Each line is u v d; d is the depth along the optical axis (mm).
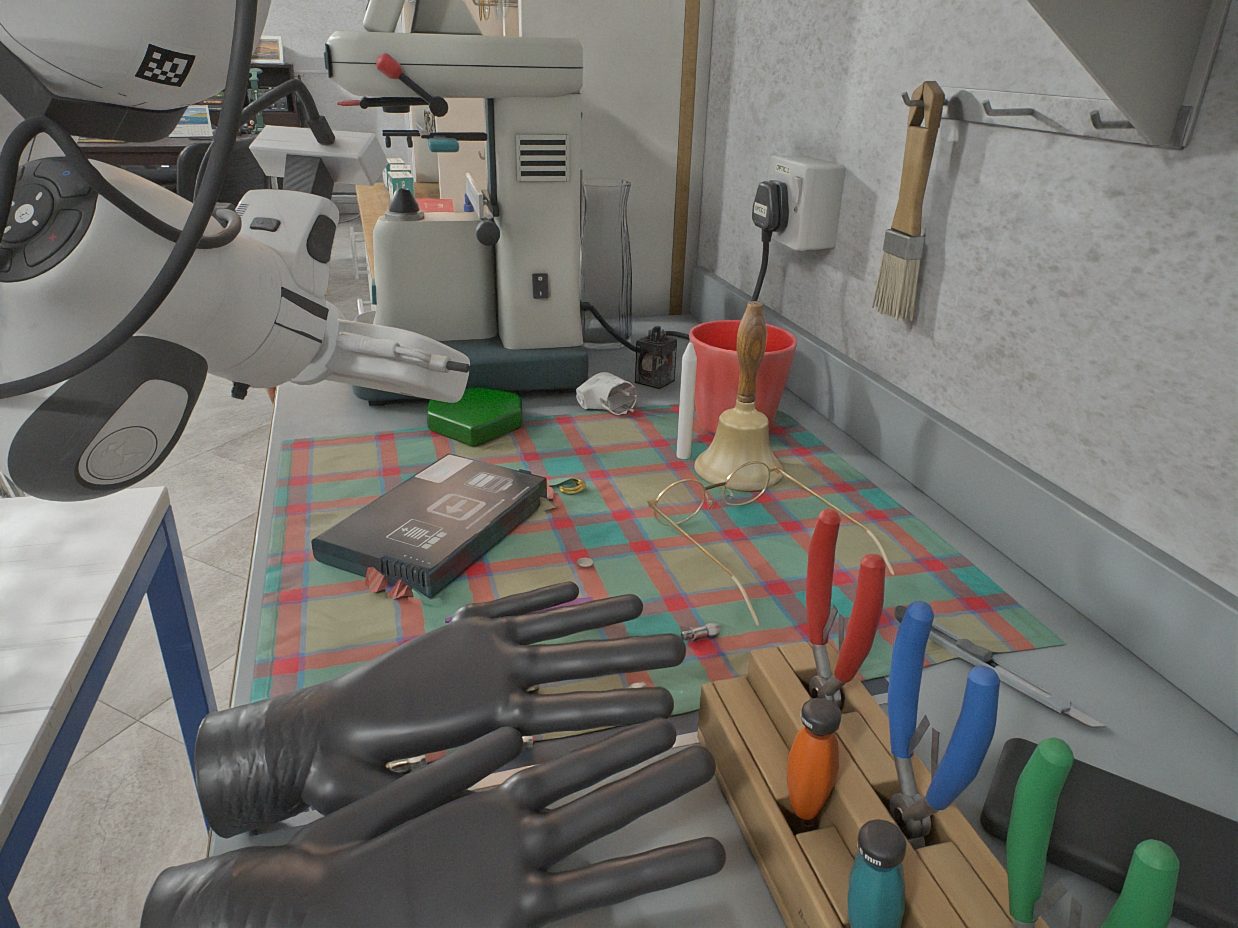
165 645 724
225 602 2068
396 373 572
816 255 937
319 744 407
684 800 450
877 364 847
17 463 438
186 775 1584
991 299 686
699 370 846
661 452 832
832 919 347
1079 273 600
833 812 390
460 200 2287
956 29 692
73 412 435
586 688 525
